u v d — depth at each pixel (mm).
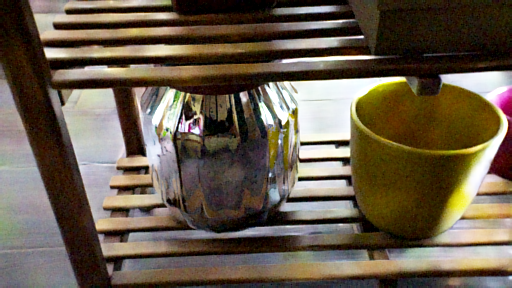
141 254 450
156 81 312
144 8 423
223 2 396
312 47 340
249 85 388
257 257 579
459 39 318
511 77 921
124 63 341
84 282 408
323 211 487
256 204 436
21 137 806
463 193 406
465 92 453
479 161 387
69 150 345
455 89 459
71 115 859
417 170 387
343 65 316
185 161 407
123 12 425
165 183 439
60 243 609
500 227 611
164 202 456
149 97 422
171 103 401
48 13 1278
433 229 435
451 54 323
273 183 435
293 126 428
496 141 386
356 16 379
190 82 313
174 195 441
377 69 312
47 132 324
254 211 441
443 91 466
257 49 341
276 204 456
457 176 389
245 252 452
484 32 316
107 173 721
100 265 407
